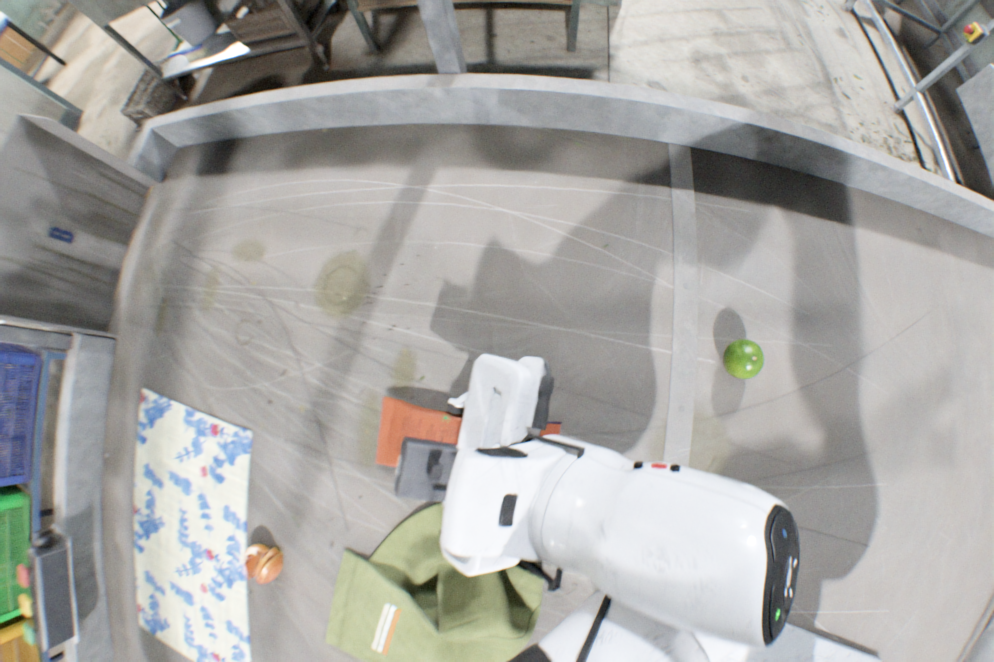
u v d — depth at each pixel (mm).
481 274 403
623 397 373
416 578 317
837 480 342
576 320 391
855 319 384
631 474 180
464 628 269
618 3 1425
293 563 333
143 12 1777
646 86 1302
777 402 366
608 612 162
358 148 444
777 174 428
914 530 317
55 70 1778
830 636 293
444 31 321
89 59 1709
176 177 454
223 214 432
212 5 1255
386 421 359
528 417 276
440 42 336
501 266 405
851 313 386
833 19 1475
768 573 108
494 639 277
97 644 254
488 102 403
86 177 326
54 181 276
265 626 311
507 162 432
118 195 391
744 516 129
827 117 1287
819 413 361
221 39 1239
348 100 399
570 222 414
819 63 1370
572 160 432
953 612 276
